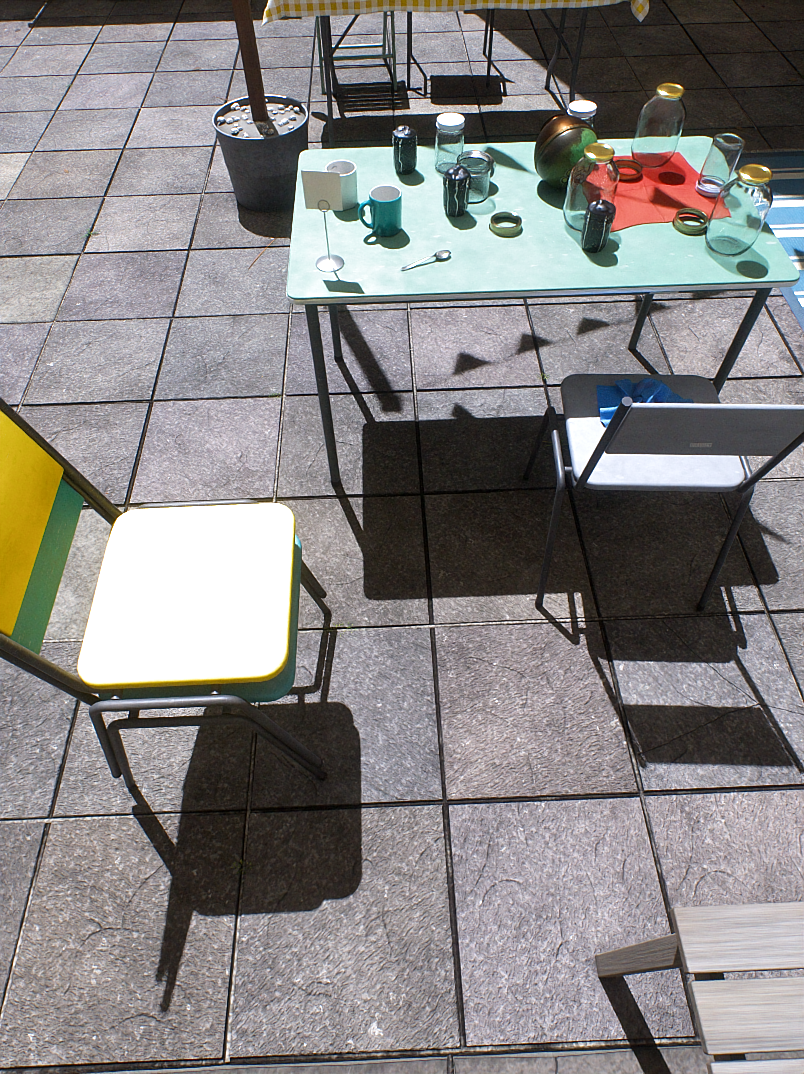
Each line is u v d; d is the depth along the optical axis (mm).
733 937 903
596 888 1490
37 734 1709
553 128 1684
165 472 2207
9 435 1160
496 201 1767
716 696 1739
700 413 1249
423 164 1884
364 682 1776
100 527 2082
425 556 2010
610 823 1567
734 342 1753
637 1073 1305
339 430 2304
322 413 1898
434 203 1766
